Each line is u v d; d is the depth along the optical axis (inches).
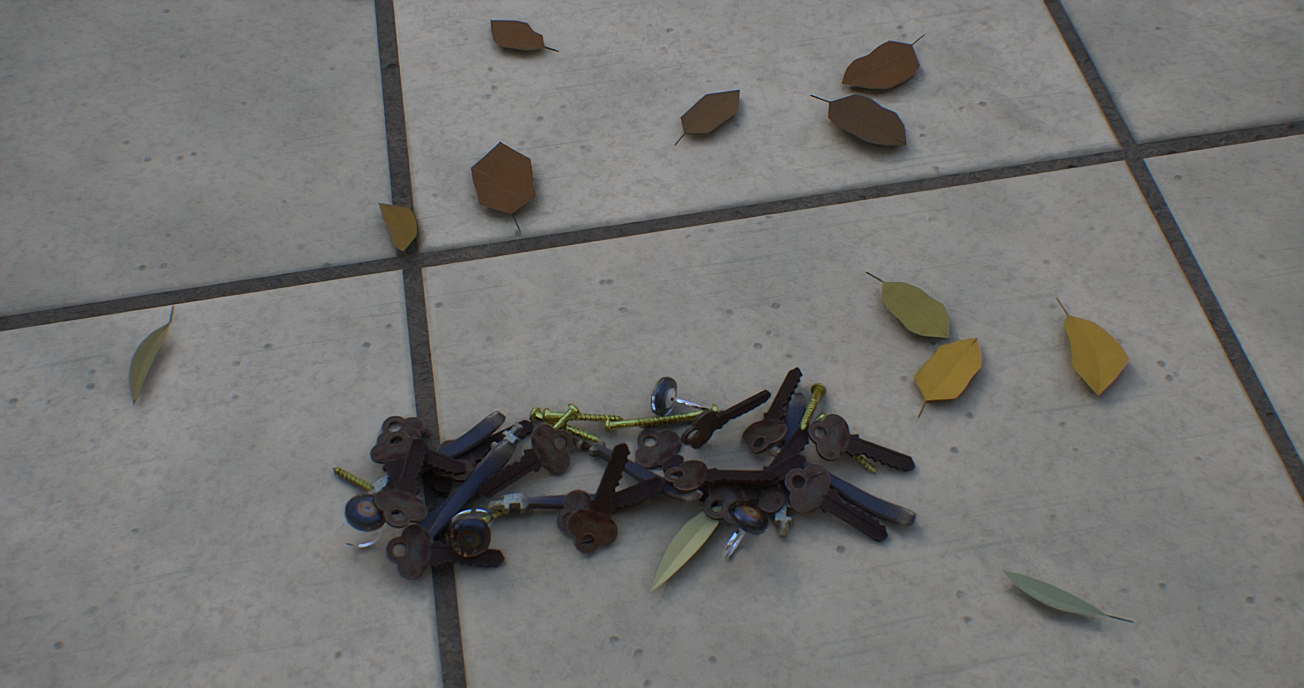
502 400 29.95
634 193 33.33
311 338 31.06
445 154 34.25
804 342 30.65
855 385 29.95
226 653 26.73
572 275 31.91
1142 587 27.04
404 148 34.52
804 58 35.91
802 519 28.09
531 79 35.72
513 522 28.22
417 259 32.44
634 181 33.56
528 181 33.27
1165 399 29.55
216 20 37.37
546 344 30.79
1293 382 29.72
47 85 36.06
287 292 31.84
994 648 26.39
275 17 37.39
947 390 29.55
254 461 29.23
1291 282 31.28
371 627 26.97
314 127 34.96
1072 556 27.47
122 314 31.60
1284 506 28.00
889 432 29.24
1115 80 35.10
